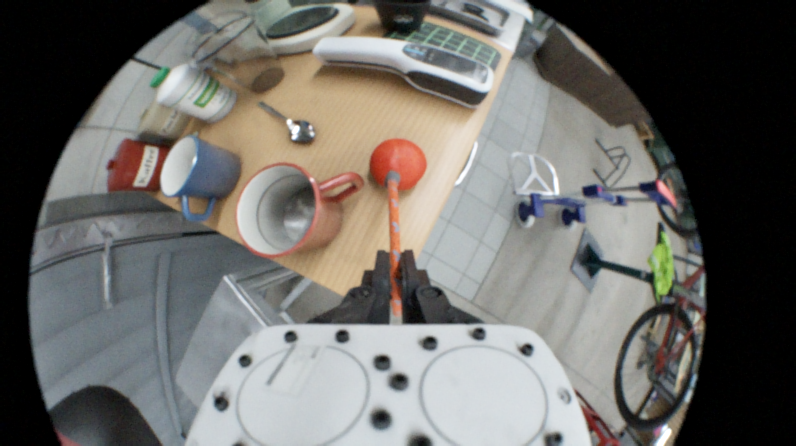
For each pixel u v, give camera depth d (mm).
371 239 249
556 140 766
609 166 669
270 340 60
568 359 1147
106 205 172
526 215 854
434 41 143
